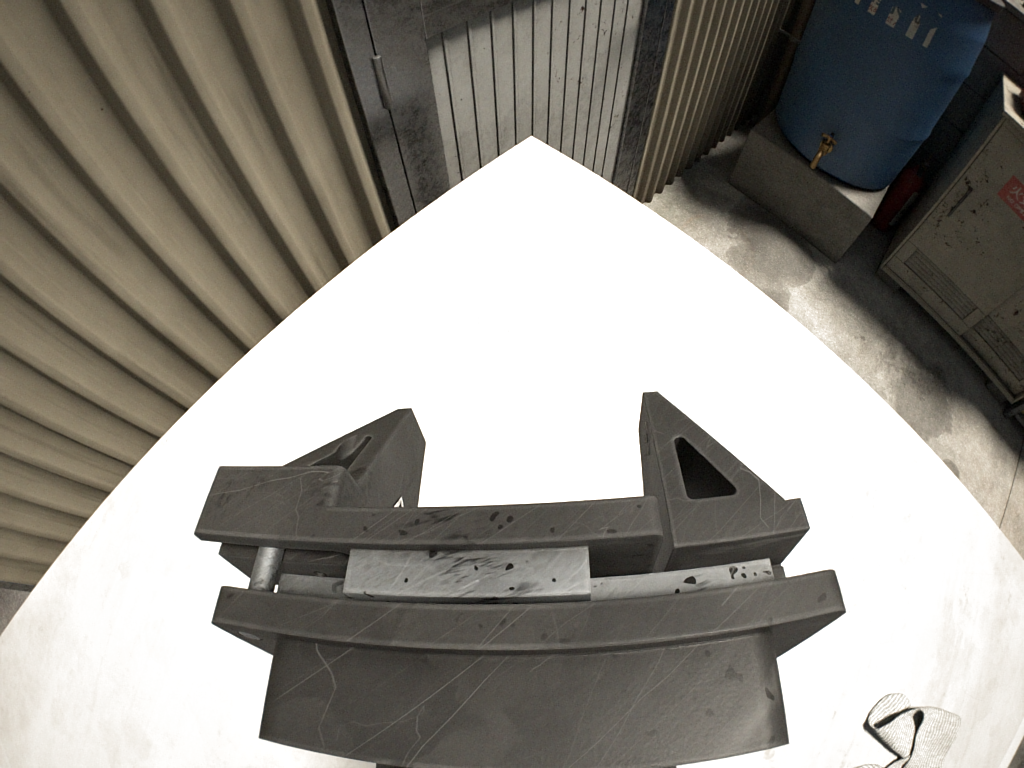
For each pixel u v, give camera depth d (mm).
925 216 1233
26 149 290
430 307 596
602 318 584
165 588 462
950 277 1287
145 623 443
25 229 339
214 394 560
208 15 355
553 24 731
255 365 574
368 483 98
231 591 71
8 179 281
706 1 1001
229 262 617
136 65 334
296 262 713
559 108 945
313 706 60
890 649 406
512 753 54
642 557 77
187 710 404
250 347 752
